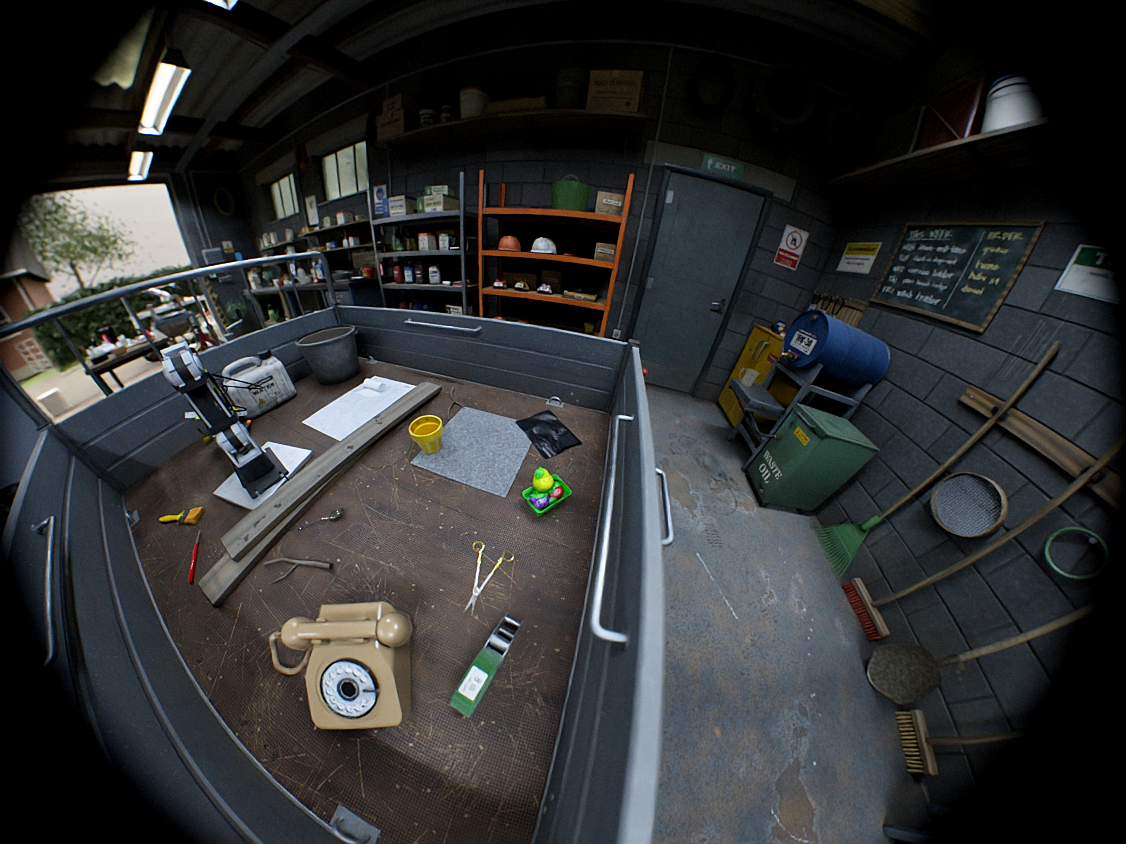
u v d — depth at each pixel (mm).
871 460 894
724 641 676
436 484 614
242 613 236
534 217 1786
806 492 1093
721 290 1784
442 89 1221
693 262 1726
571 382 966
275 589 298
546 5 729
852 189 875
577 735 177
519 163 1570
